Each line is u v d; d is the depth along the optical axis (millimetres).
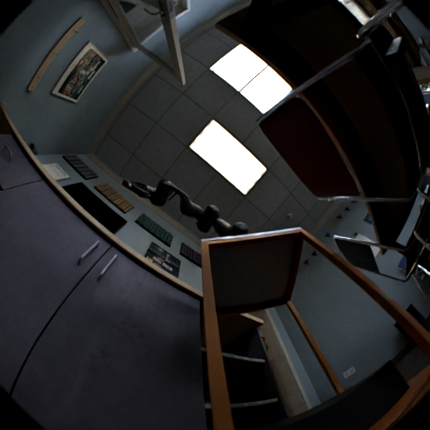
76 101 1116
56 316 220
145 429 109
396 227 612
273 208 2689
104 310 358
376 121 426
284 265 652
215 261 605
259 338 772
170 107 2058
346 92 386
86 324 277
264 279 661
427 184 966
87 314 303
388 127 437
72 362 161
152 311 492
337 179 391
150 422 136
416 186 202
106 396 144
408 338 447
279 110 355
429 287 578
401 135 171
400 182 535
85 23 414
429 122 136
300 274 2581
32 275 230
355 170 479
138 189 832
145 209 2266
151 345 369
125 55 1186
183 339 469
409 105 150
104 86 1350
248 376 603
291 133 388
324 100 388
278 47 315
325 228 2725
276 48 324
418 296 674
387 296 197
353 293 1548
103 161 2154
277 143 462
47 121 913
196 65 1886
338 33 290
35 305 186
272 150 2403
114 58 1094
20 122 572
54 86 705
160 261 1559
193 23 1420
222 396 120
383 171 498
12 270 175
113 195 1805
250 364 603
